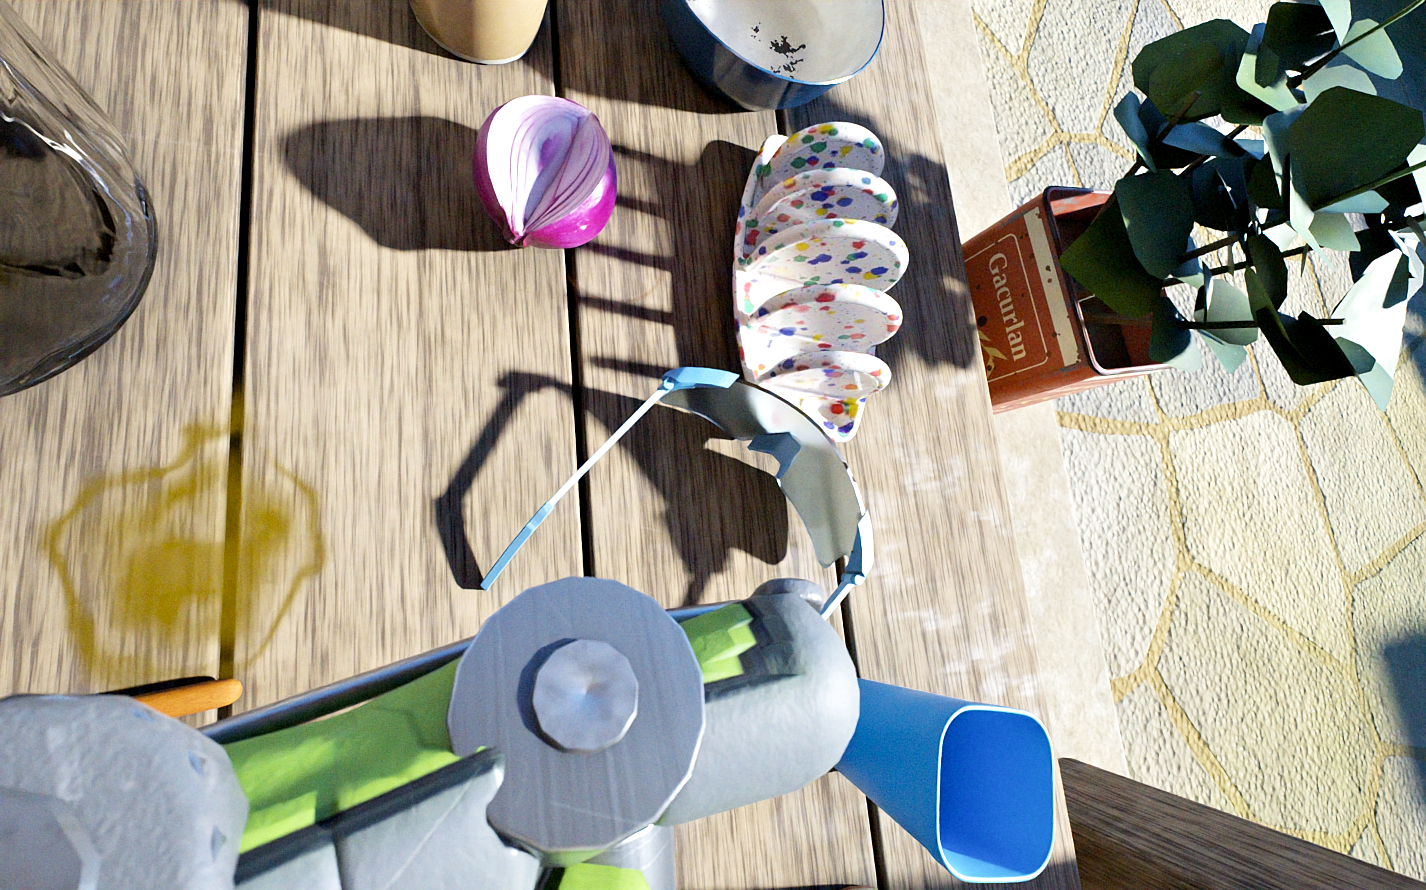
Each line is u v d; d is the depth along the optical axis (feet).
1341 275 7.602
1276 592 5.775
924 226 1.360
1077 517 4.979
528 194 0.874
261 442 0.808
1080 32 6.490
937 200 1.393
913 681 1.109
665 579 0.975
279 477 0.808
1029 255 1.445
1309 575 6.034
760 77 1.047
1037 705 1.204
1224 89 1.126
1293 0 8.793
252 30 0.937
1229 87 1.128
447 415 0.902
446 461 0.889
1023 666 1.211
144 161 0.823
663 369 1.049
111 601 0.719
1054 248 1.385
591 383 0.996
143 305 0.790
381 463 0.856
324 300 0.872
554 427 0.958
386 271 0.911
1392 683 6.195
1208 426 5.910
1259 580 5.714
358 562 0.822
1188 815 1.436
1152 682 4.930
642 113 1.140
